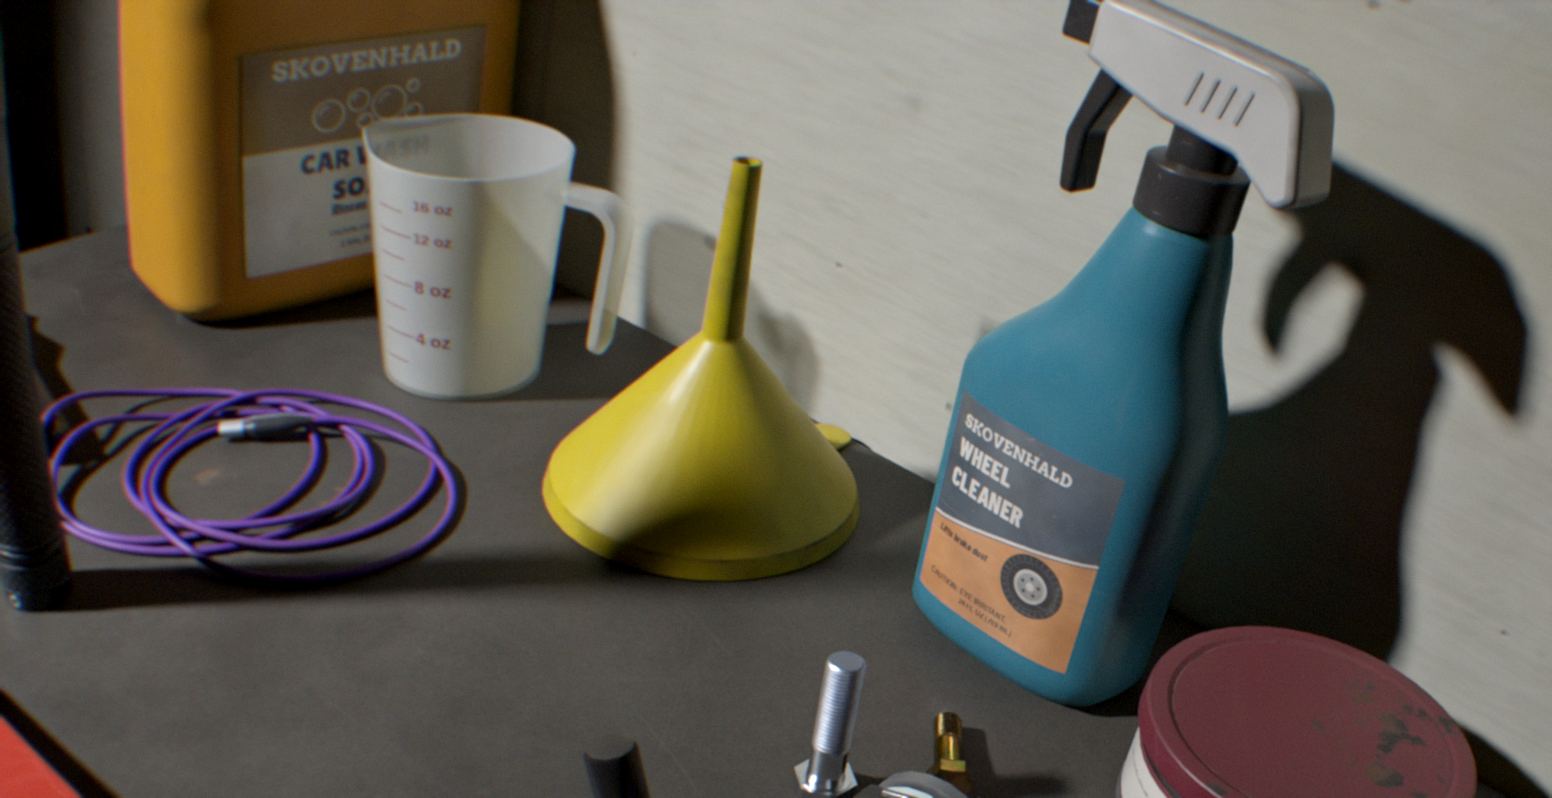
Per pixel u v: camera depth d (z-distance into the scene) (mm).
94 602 447
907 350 623
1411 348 503
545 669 481
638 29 620
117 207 979
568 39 646
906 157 577
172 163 546
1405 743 486
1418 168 471
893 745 495
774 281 645
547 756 449
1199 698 478
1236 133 406
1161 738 456
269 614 466
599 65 643
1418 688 512
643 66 629
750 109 608
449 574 508
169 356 579
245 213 576
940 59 547
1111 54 419
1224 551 584
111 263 635
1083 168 452
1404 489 529
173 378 566
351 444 556
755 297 656
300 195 592
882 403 644
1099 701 531
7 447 393
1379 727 489
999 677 538
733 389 540
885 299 616
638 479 535
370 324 639
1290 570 571
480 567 516
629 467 537
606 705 475
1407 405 513
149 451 521
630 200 671
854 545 585
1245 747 463
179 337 593
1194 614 605
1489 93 446
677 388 537
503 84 650
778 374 670
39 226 1083
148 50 520
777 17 578
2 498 403
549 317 682
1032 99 535
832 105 584
